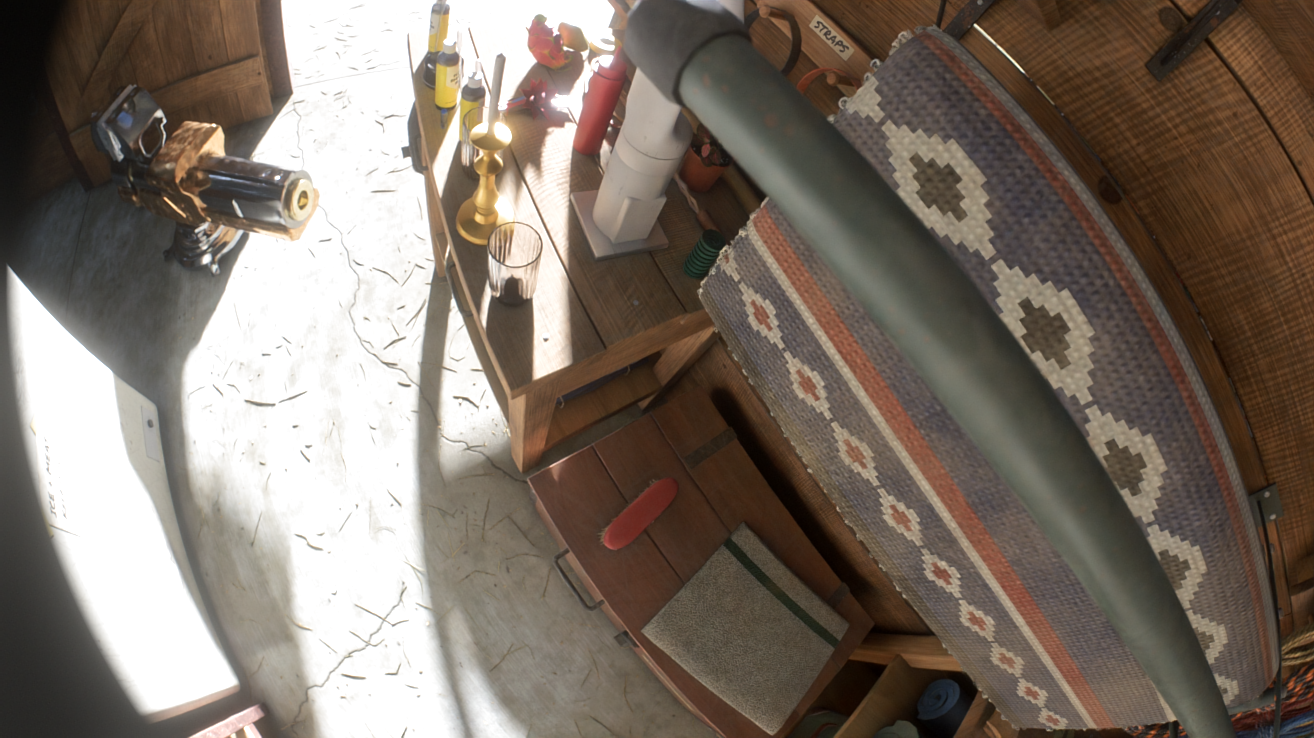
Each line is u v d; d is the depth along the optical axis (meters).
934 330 0.098
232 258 0.698
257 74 0.757
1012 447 0.095
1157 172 0.401
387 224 1.143
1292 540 0.286
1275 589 0.207
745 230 0.367
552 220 0.588
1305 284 0.280
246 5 0.551
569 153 0.674
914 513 0.322
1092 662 0.228
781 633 0.776
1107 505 0.088
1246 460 0.360
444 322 1.128
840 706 0.965
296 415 0.701
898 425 0.310
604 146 0.728
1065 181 0.211
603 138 0.685
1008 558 0.271
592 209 0.625
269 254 0.807
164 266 0.472
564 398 0.983
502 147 0.419
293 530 0.549
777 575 0.857
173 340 0.452
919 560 0.333
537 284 0.525
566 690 0.746
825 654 0.782
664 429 0.941
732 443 1.013
